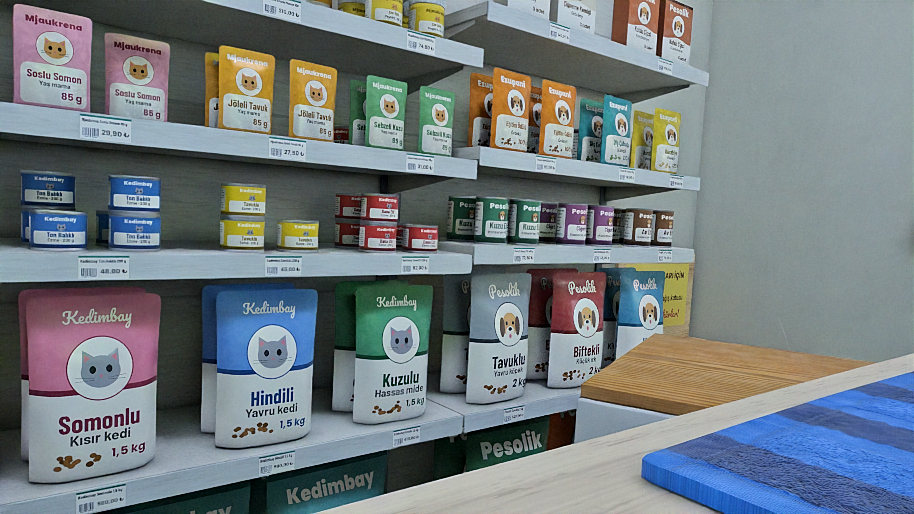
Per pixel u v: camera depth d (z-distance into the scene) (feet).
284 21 3.645
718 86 8.083
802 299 7.295
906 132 6.492
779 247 7.495
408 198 5.436
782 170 7.464
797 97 7.328
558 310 5.340
